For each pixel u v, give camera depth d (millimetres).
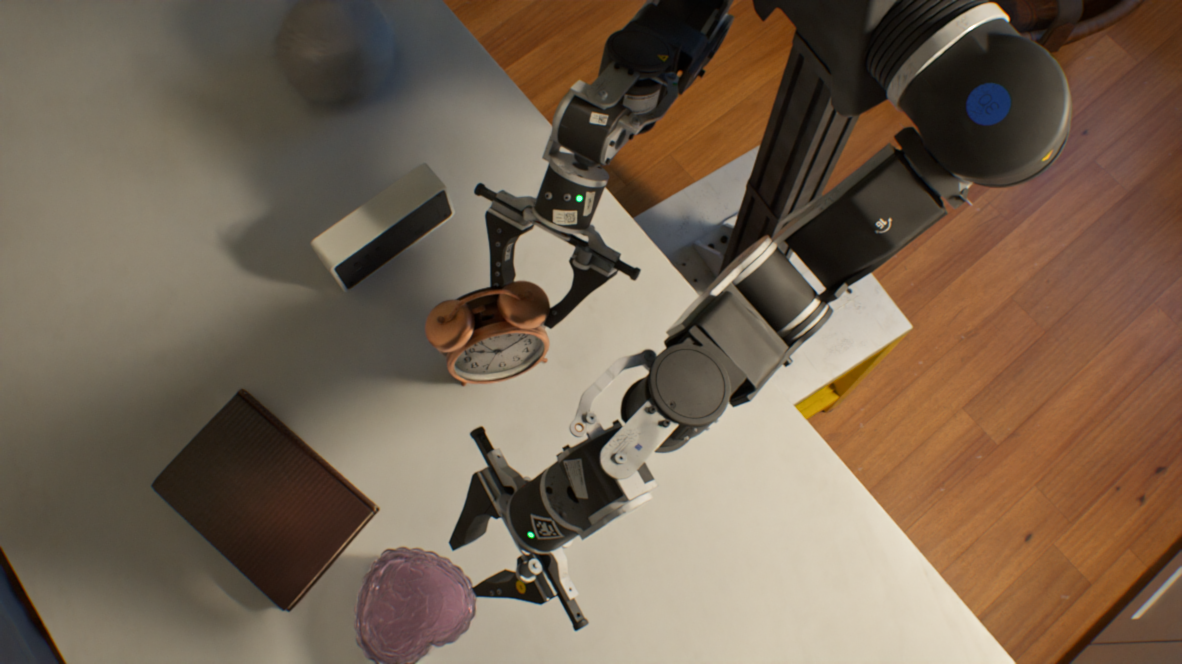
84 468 999
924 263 1952
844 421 1843
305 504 966
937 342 1896
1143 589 1667
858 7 712
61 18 1184
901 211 732
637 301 1061
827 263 790
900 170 724
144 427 1013
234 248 1081
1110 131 2054
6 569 1749
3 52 1168
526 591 777
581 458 690
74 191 1105
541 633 946
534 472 998
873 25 720
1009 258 1955
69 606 953
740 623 949
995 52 684
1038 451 1824
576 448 698
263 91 1149
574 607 762
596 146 847
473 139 1127
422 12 1186
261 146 1124
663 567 967
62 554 969
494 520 982
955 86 696
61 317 1054
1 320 1053
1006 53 681
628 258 1077
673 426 700
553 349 1042
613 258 899
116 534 976
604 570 966
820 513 985
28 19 1184
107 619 949
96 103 1144
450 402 1023
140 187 1107
